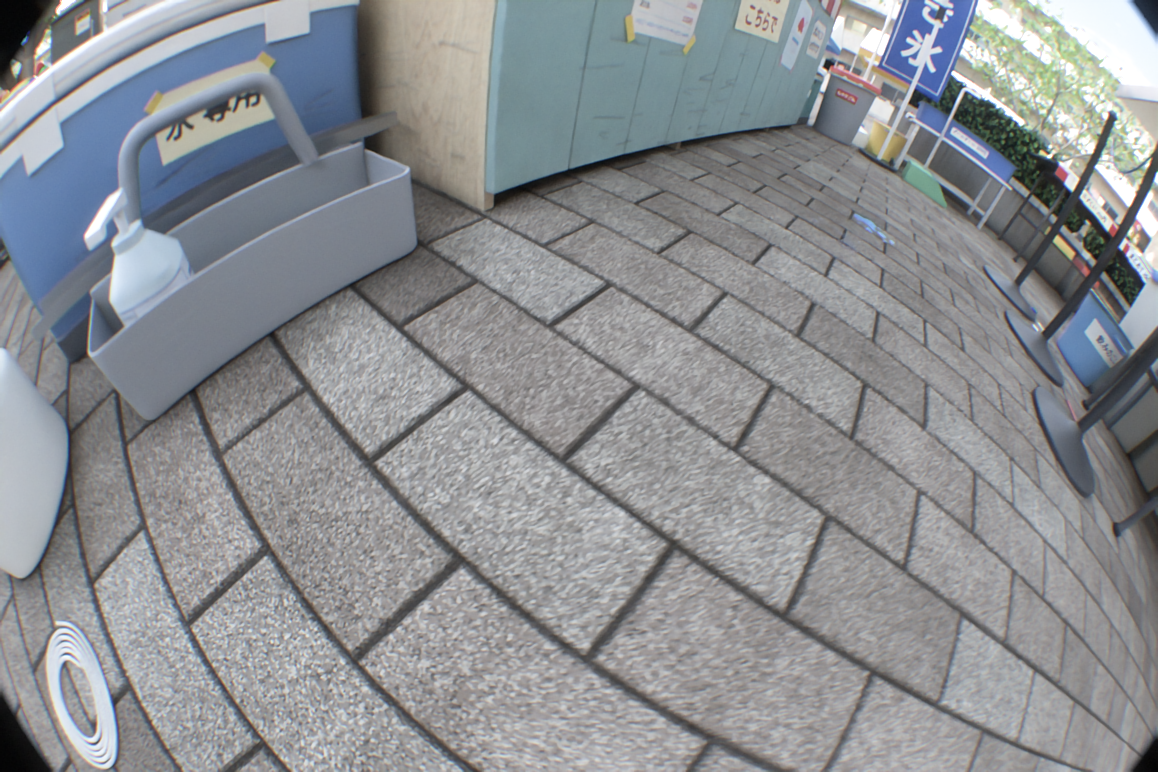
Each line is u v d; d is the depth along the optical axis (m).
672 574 0.246
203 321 0.238
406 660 0.184
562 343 0.360
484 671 0.190
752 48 0.707
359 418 0.279
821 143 1.440
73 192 0.136
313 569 0.204
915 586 0.251
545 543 0.248
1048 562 0.266
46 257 0.131
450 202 0.499
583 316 0.387
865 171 1.293
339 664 0.171
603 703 0.188
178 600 0.154
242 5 0.184
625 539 0.257
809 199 0.780
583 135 0.517
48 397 0.180
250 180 0.310
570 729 0.175
